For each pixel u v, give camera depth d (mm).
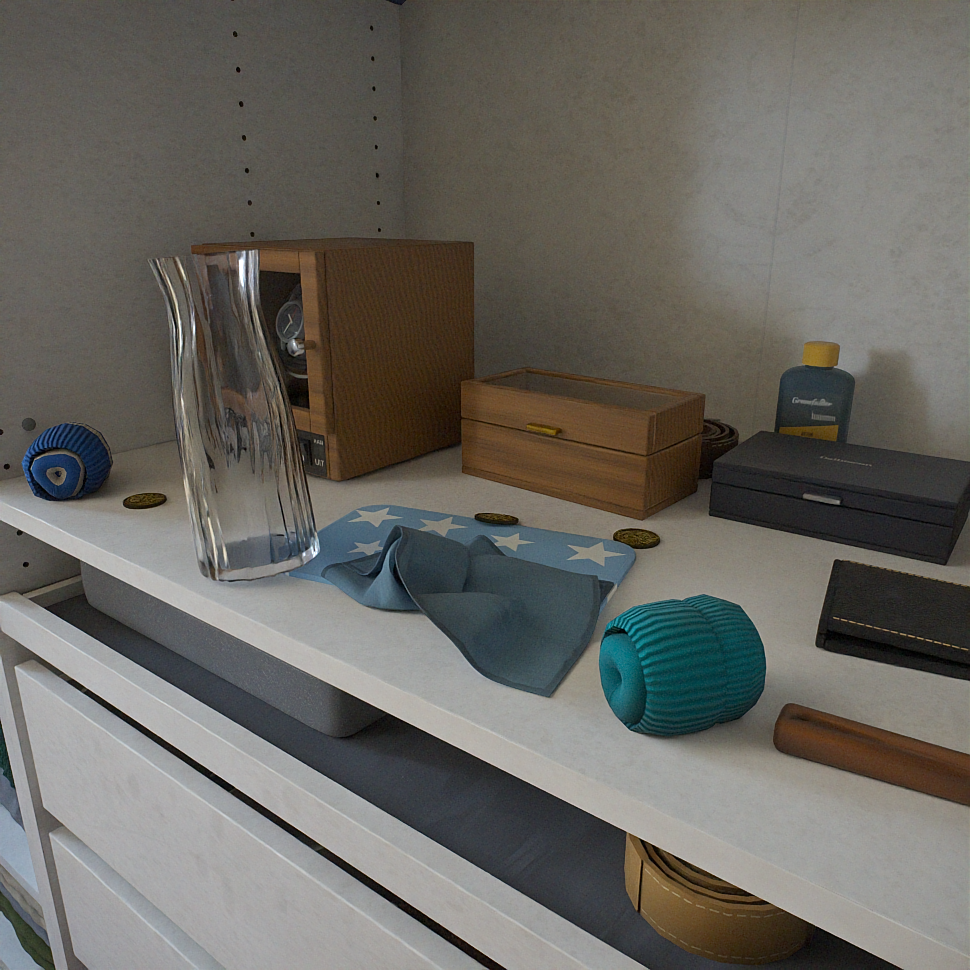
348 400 720
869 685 432
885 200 732
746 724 400
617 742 386
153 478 754
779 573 563
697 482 718
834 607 473
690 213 842
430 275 769
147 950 752
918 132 703
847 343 781
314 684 578
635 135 857
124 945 786
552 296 968
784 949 415
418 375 783
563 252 944
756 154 788
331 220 983
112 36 747
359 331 714
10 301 725
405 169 1054
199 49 813
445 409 824
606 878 466
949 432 747
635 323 911
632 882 447
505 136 952
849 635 468
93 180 760
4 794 1023
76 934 869
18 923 1113
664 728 380
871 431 788
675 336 886
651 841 349
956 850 322
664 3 805
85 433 710
